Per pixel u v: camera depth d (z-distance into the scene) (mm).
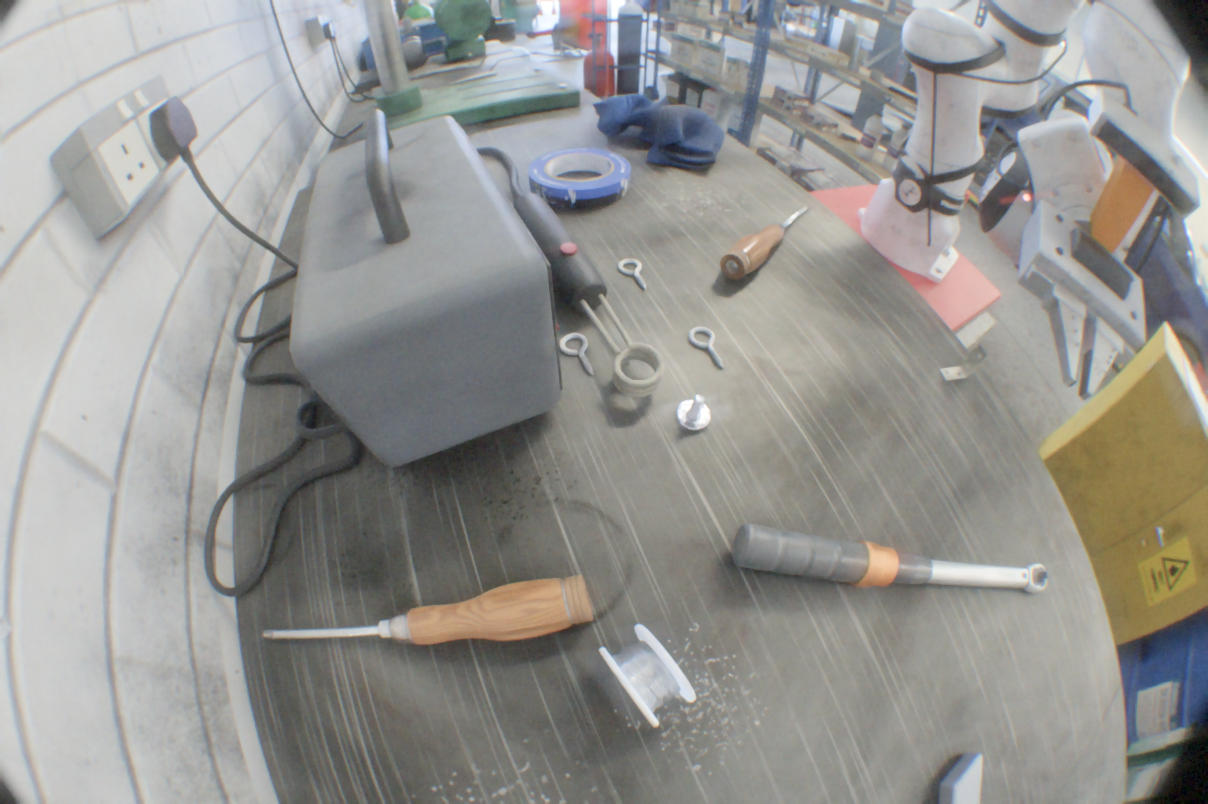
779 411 291
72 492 112
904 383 304
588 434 284
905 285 377
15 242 64
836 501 251
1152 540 385
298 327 164
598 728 183
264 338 344
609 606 222
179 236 260
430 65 1173
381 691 190
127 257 186
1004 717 139
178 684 138
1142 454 465
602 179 431
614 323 318
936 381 304
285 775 147
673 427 286
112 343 169
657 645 169
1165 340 367
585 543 243
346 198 228
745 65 1790
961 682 167
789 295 360
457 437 256
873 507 246
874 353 322
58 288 111
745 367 314
